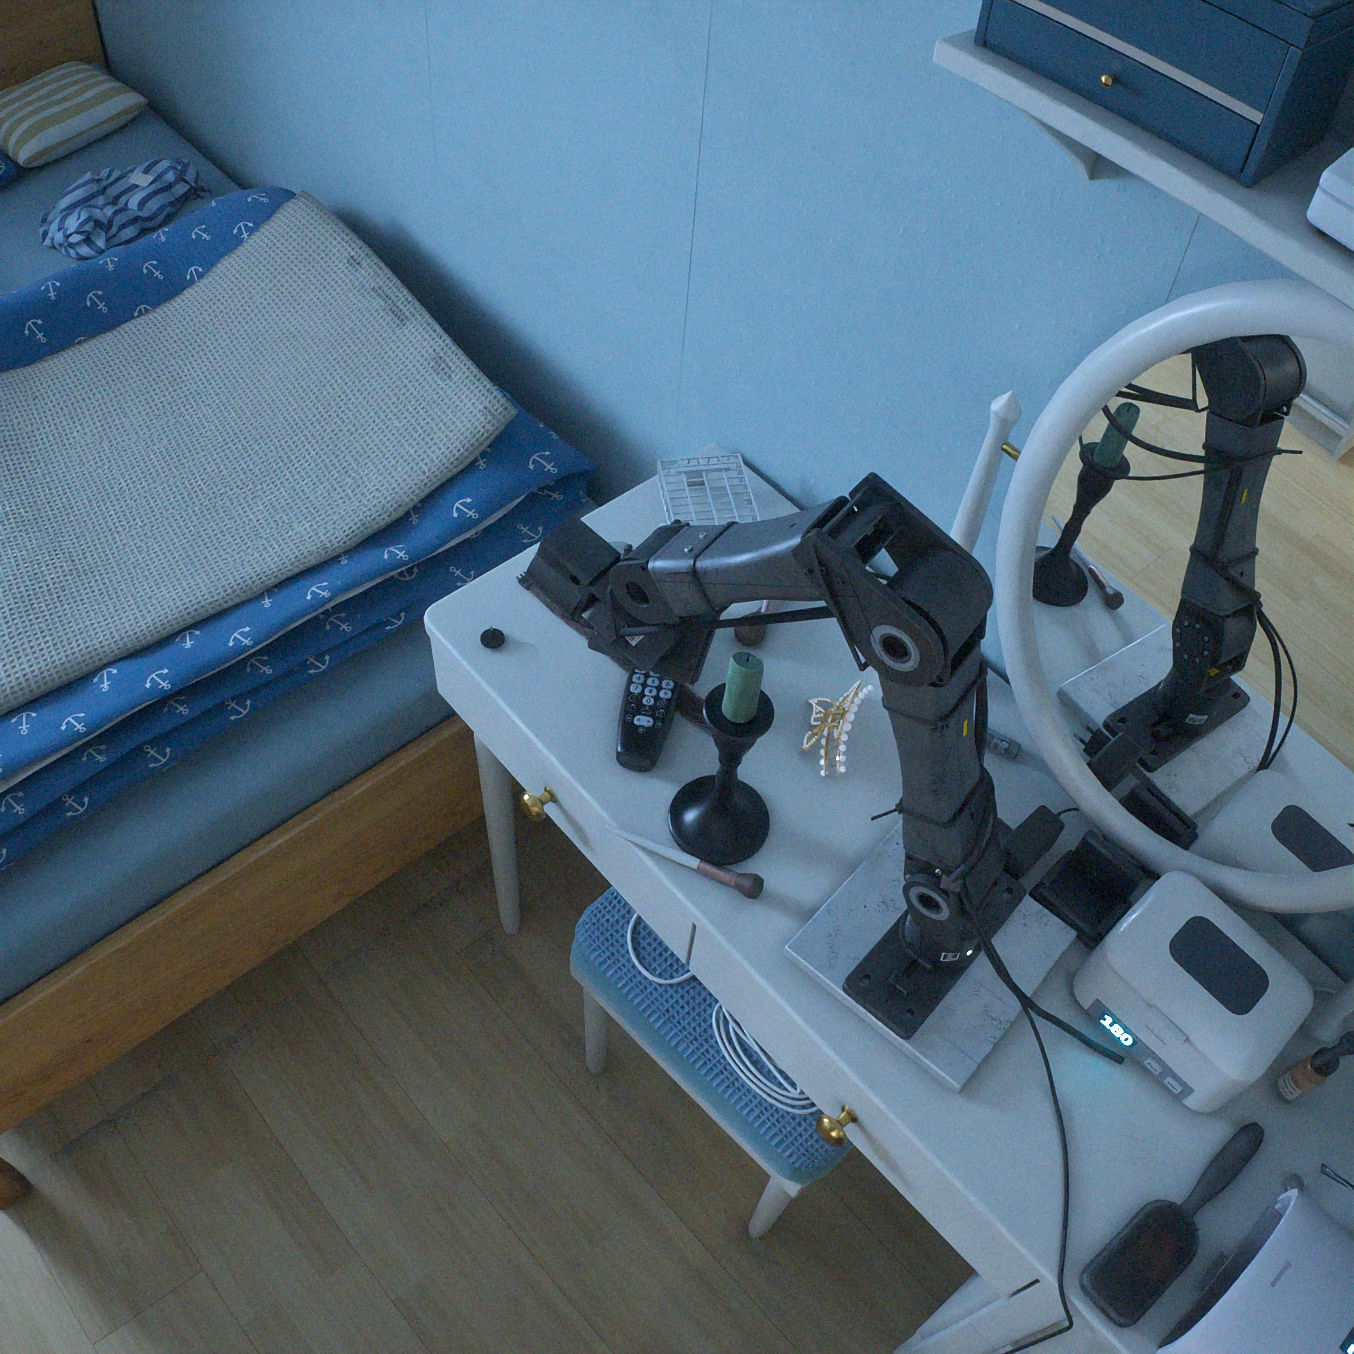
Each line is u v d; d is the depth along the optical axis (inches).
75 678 54.74
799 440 53.52
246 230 72.05
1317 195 24.32
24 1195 61.81
